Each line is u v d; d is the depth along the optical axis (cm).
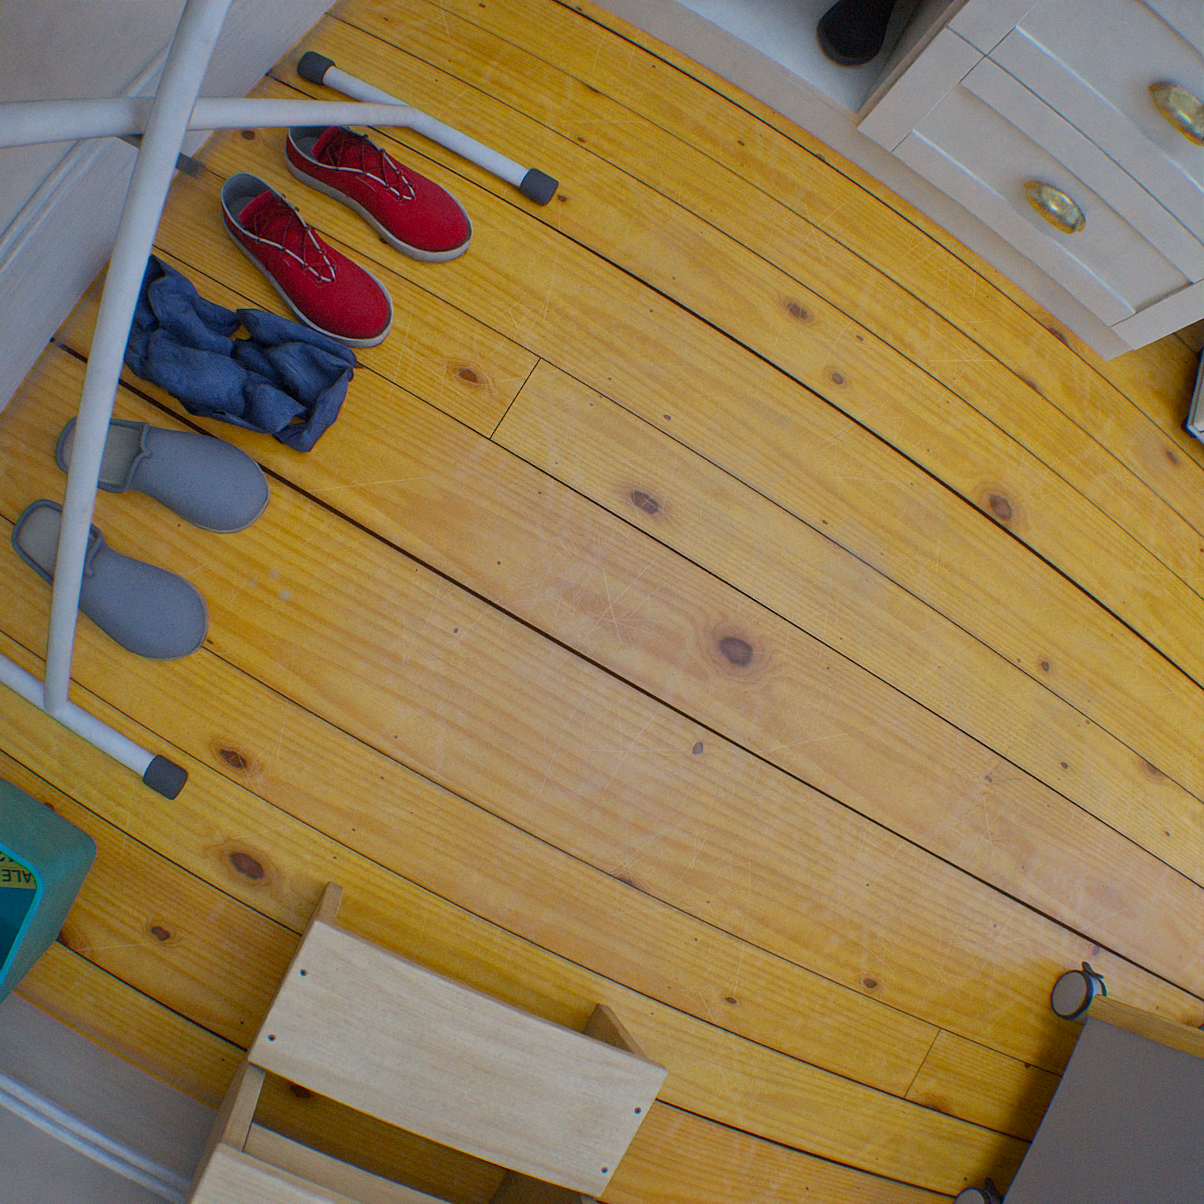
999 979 108.7
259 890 89.8
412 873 93.8
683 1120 97.0
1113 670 118.5
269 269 94.0
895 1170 102.3
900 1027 104.6
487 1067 72.9
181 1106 81.8
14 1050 71.5
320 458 96.7
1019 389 119.9
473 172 104.7
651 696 102.1
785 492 108.9
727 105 114.5
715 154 112.9
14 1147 59.6
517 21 108.9
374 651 95.7
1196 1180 72.5
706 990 99.6
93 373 58.6
